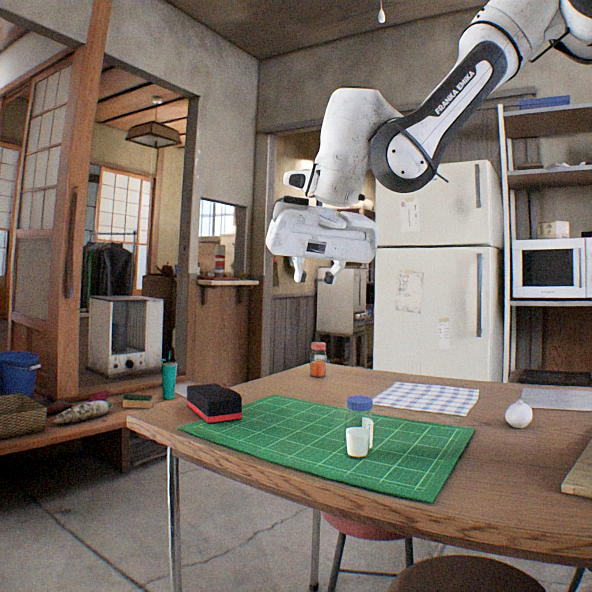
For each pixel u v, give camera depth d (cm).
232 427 74.1
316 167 72.6
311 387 105.3
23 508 141.9
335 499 52.9
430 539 50.3
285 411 84.6
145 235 594.5
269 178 346.3
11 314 241.7
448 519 44.9
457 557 71.4
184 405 86.0
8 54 303.2
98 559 121.2
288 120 339.6
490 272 186.9
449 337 192.0
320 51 332.2
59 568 112.2
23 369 194.4
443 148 60.9
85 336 379.4
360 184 72.2
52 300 209.7
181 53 288.5
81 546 126.5
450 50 276.0
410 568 69.5
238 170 334.8
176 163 640.6
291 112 339.1
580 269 177.9
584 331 212.0
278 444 67.3
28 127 258.7
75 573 111.6
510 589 59.8
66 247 211.5
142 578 115.5
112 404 200.6
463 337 188.7
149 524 148.1
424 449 64.8
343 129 69.0
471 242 193.0
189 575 120.3
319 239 74.2
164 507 162.5
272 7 285.0
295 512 166.4
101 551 125.9
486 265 187.8
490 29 62.5
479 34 62.7
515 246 199.5
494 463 58.4
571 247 185.0
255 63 360.0
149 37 264.9
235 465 62.2
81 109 222.7
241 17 298.0
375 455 63.2
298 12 290.3
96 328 263.7
